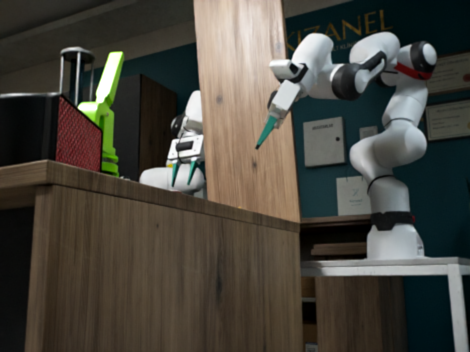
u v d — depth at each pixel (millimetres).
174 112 3785
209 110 1543
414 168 2927
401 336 2605
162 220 808
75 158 800
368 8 3237
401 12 3128
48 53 4472
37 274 597
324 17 3375
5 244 813
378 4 3209
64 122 775
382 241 1406
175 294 819
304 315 3061
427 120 2936
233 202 1493
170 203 834
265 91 1457
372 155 1478
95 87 3635
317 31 3381
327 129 3151
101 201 685
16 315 772
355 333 2234
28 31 4183
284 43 1435
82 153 833
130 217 737
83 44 4307
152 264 773
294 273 1314
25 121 730
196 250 891
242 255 1053
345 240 3023
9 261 801
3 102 738
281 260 1243
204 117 1551
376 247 1419
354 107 3164
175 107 3804
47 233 601
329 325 2295
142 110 3425
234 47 1510
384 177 1469
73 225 634
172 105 3770
